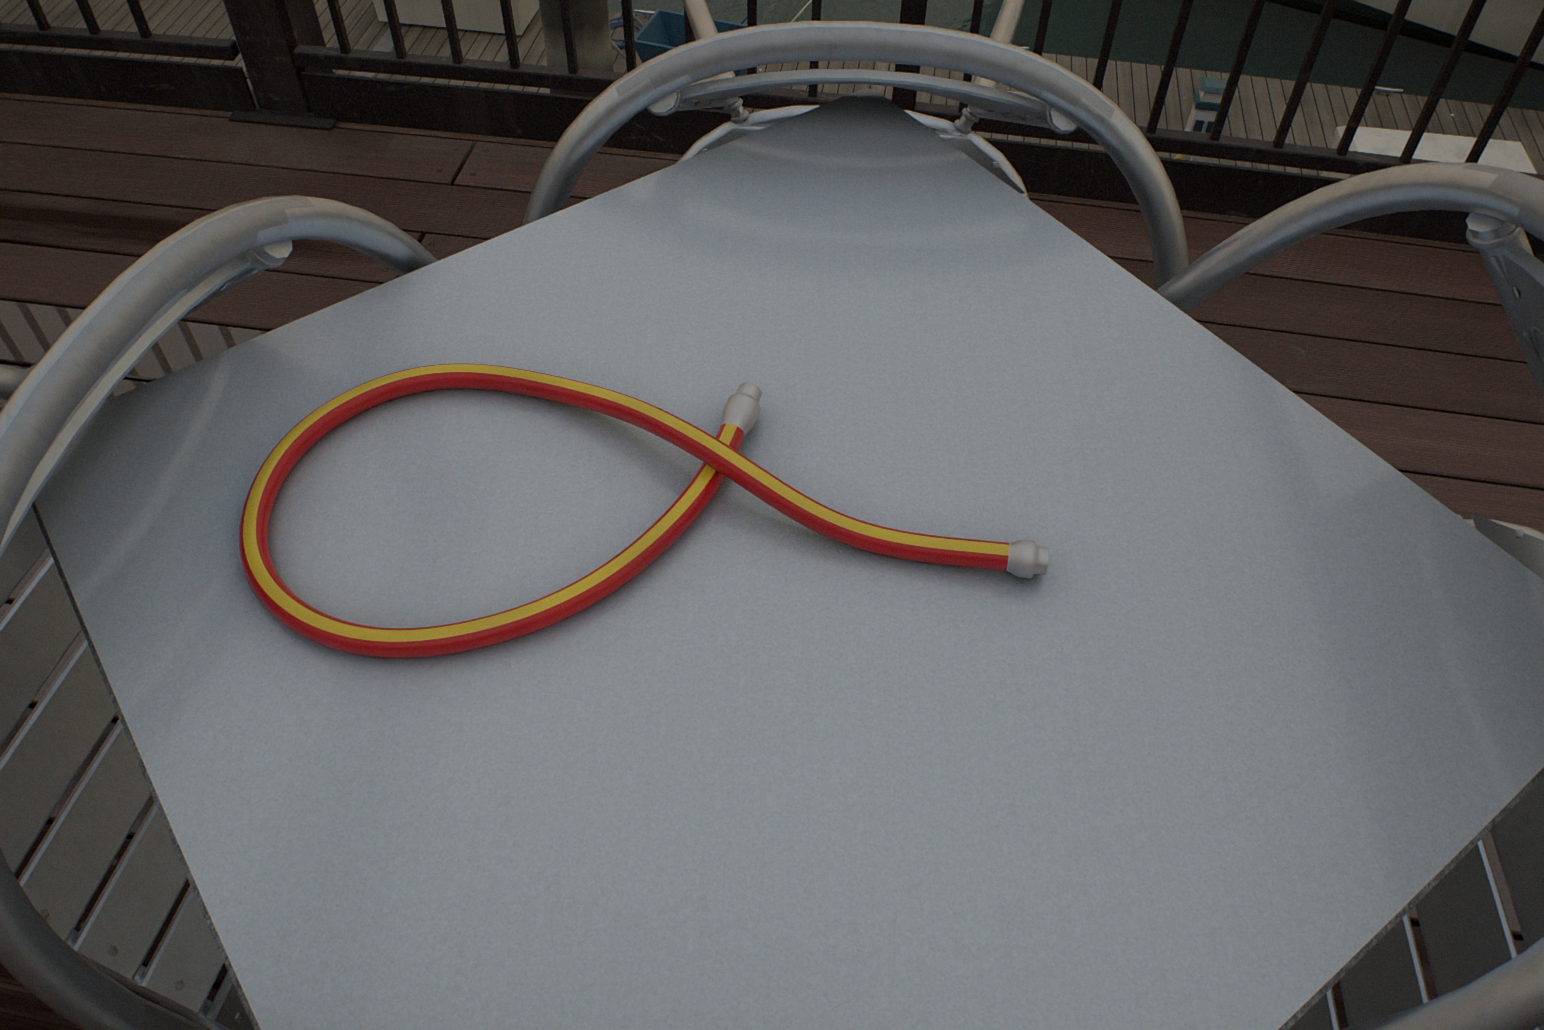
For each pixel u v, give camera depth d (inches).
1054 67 33.59
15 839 33.41
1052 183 82.10
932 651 25.50
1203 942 21.58
